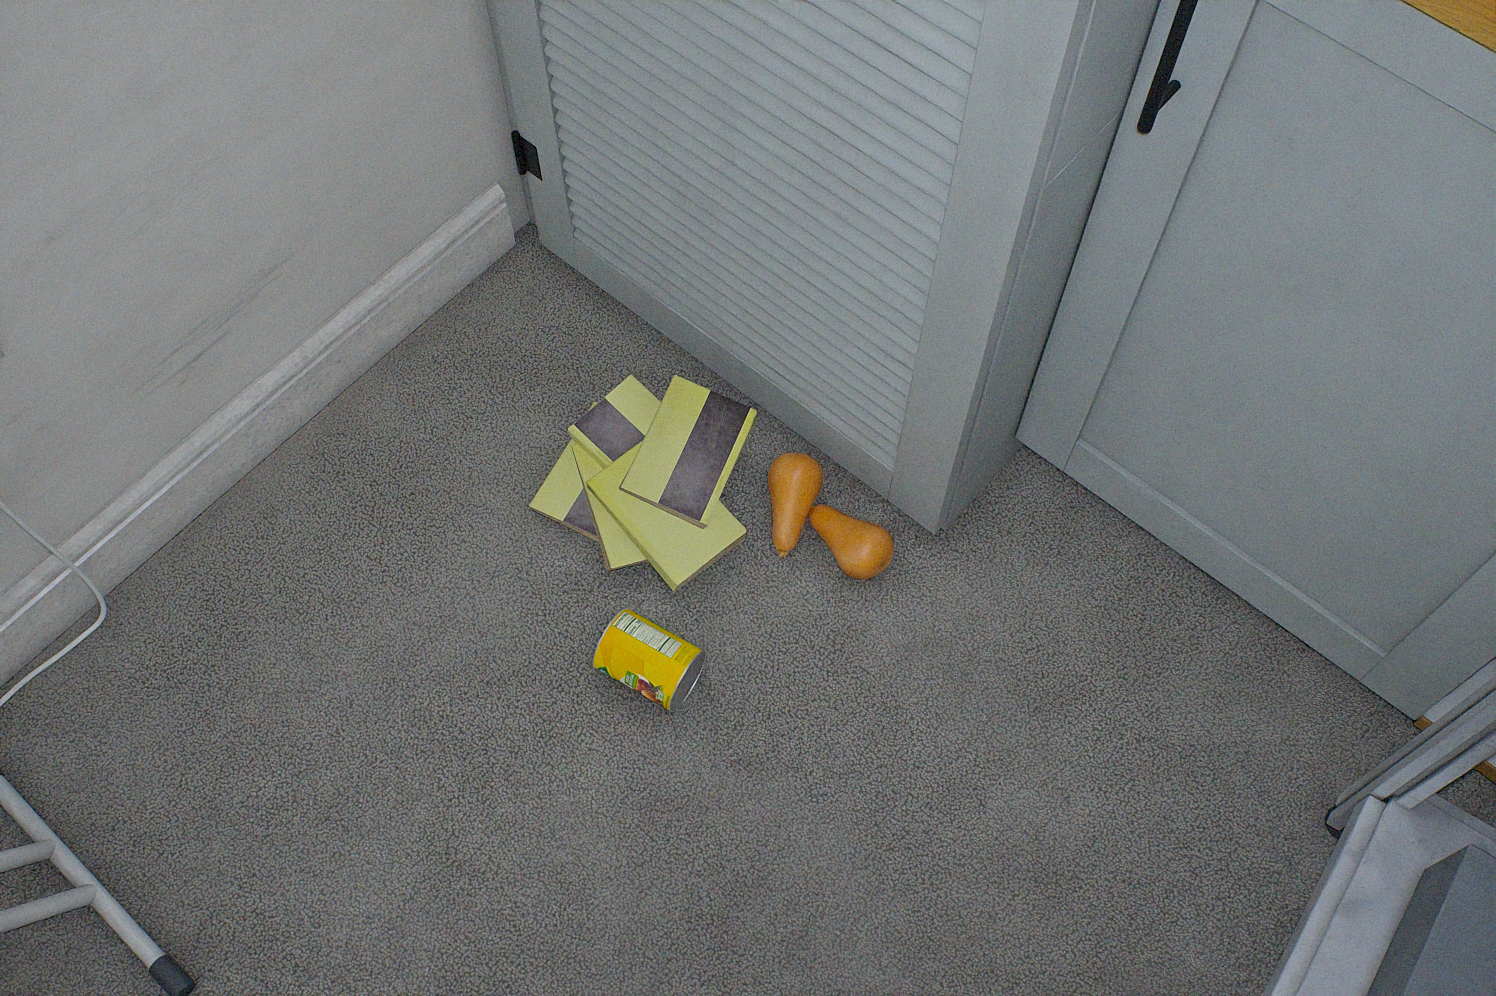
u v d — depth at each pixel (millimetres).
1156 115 1113
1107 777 1557
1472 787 1552
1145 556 1682
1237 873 1508
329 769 1557
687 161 1463
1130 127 1194
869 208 1301
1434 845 1372
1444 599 1350
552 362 1804
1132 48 1105
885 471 1640
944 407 1448
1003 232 1182
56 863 1485
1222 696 1601
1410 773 1333
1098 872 1509
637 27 1362
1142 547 1688
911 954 1469
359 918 1482
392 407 1773
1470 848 1269
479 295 1852
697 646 1627
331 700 1594
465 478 1726
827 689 1604
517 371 1798
